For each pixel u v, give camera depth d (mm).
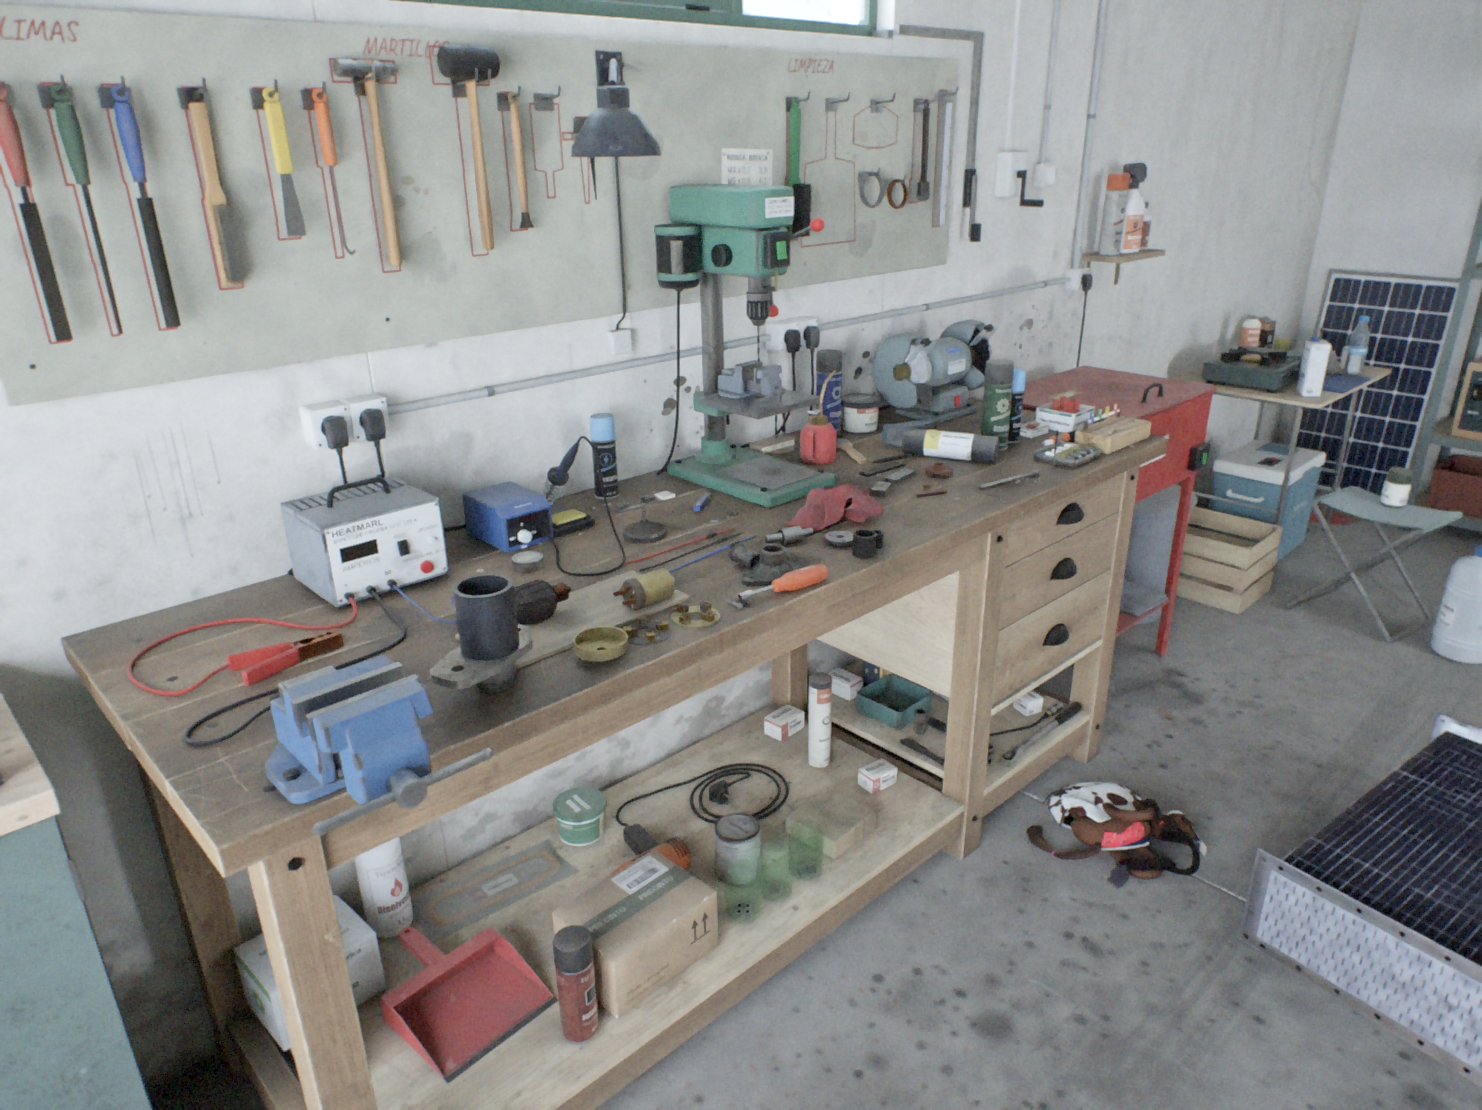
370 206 1674
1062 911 2255
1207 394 2973
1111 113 3195
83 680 1492
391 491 1725
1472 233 3901
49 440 1479
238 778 1207
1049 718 2694
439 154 1729
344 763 1099
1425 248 4373
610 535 1923
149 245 1445
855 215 2475
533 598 1536
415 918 2034
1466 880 2044
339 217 1616
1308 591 3786
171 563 1639
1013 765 2497
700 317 2264
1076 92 3032
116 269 1453
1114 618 2642
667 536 1914
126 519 1577
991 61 2720
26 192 1333
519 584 1718
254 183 1546
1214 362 3816
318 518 1607
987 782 2433
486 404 1954
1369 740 2865
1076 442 2411
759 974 1969
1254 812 2571
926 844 2294
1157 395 2894
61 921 1249
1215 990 2043
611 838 2258
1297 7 3894
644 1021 1791
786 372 2501
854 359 2664
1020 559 2227
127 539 1585
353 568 1622
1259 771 2734
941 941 2176
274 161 1556
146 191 1451
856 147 2414
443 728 1303
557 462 2104
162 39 1417
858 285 2597
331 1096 1329
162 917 1788
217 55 1467
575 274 1978
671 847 2114
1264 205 4178
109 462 1540
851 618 1860
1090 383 3052
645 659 1467
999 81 2767
